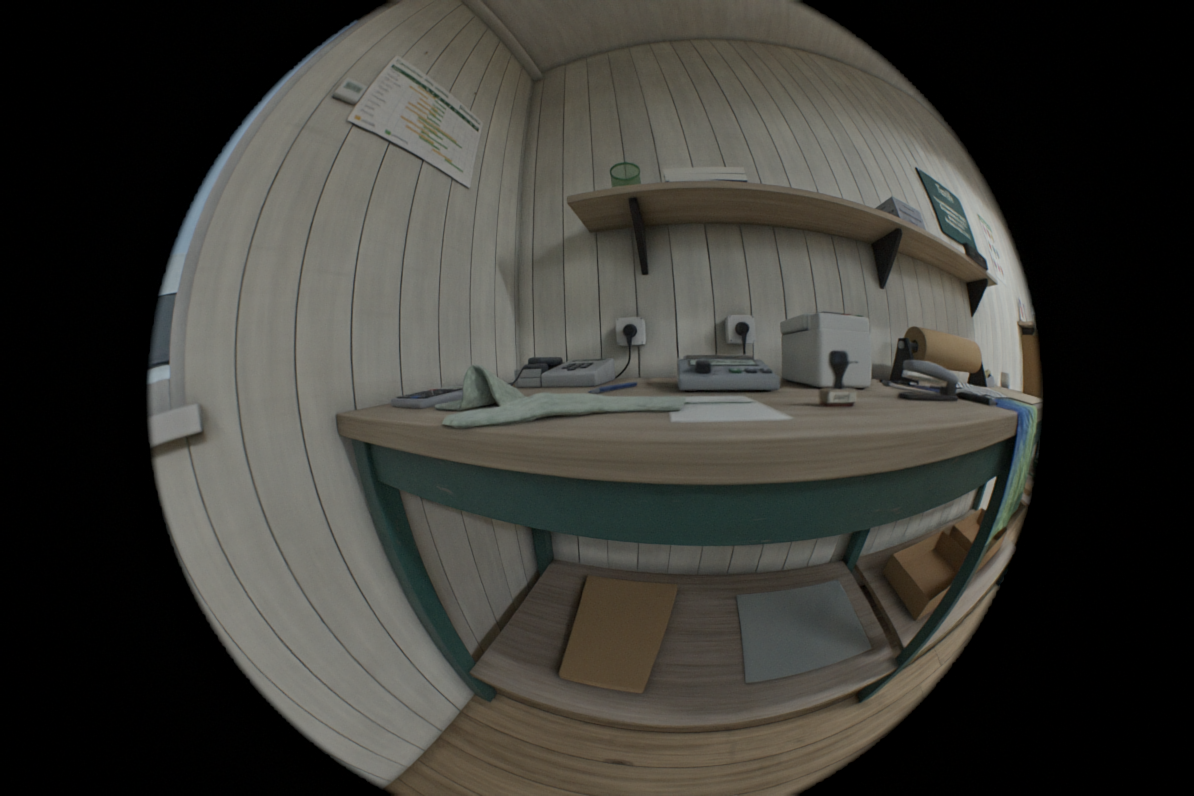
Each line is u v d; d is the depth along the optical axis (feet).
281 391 0.701
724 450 0.546
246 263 0.383
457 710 1.150
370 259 1.137
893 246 1.275
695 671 1.360
